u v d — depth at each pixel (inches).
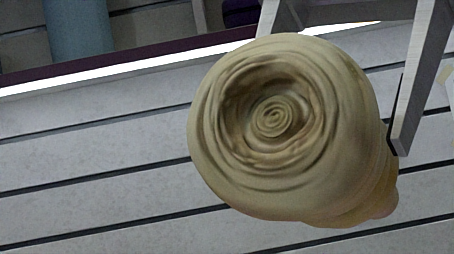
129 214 89.53
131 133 89.84
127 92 90.01
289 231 89.18
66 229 89.58
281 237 89.17
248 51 15.59
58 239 89.95
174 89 89.94
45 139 89.98
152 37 90.18
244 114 15.61
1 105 90.19
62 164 89.85
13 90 82.74
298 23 20.16
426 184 89.11
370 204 17.79
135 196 89.59
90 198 89.66
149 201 89.54
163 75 90.01
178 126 89.78
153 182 89.61
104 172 89.82
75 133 89.94
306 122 15.30
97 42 83.70
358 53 89.74
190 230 89.36
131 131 89.85
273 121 15.24
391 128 17.18
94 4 84.02
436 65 18.25
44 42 90.36
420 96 17.69
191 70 89.98
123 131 89.86
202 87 15.75
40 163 89.89
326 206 14.94
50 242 89.60
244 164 15.12
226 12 83.11
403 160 89.24
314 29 82.47
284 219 15.34
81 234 89.93
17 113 90.13
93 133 89.91
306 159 14.86
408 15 20.22
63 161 89.86
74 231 89.59
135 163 89.72
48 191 89.77
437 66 18.29
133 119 89.92
